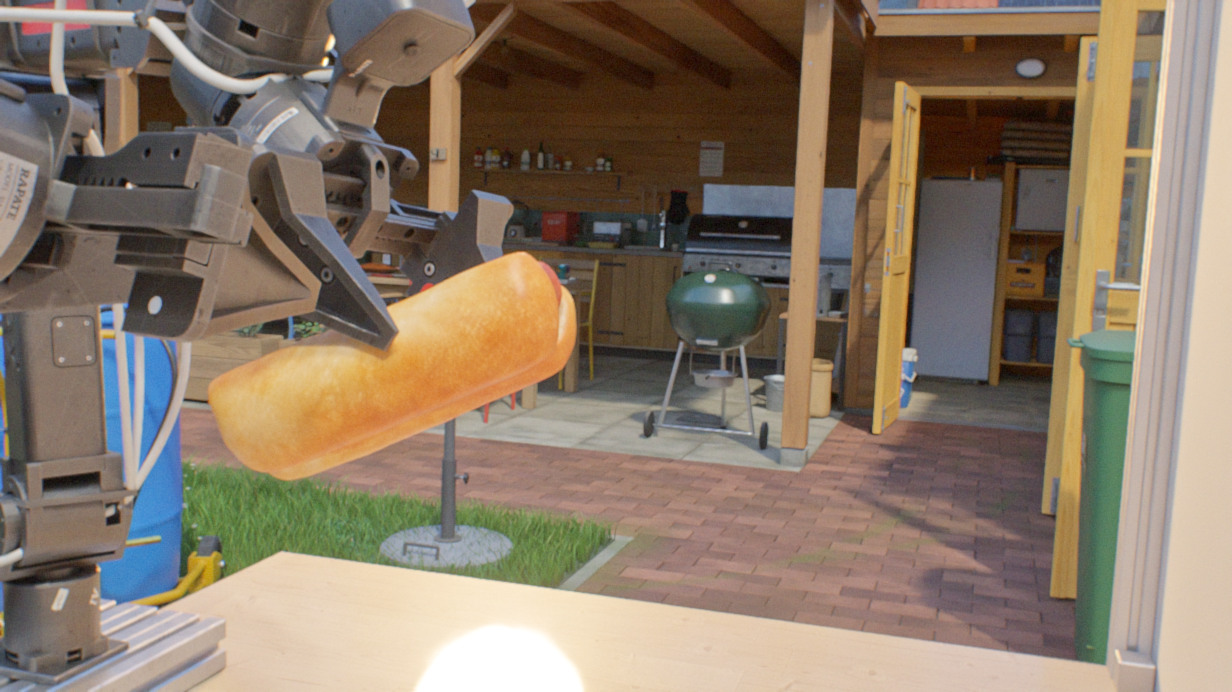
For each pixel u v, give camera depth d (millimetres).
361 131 499
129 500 775
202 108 514
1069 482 3723
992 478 5591
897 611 3619
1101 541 2967
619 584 3774
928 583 3913
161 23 511
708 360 9501
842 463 5799
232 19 492
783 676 922
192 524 4173
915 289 8868
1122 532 934
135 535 3057
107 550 784
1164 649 883
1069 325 4773
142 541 2301
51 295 381
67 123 312
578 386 8004
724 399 6535
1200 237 863
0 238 302
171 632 864
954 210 8719
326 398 436
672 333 9490
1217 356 777
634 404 7342
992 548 4369
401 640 966
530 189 10450
